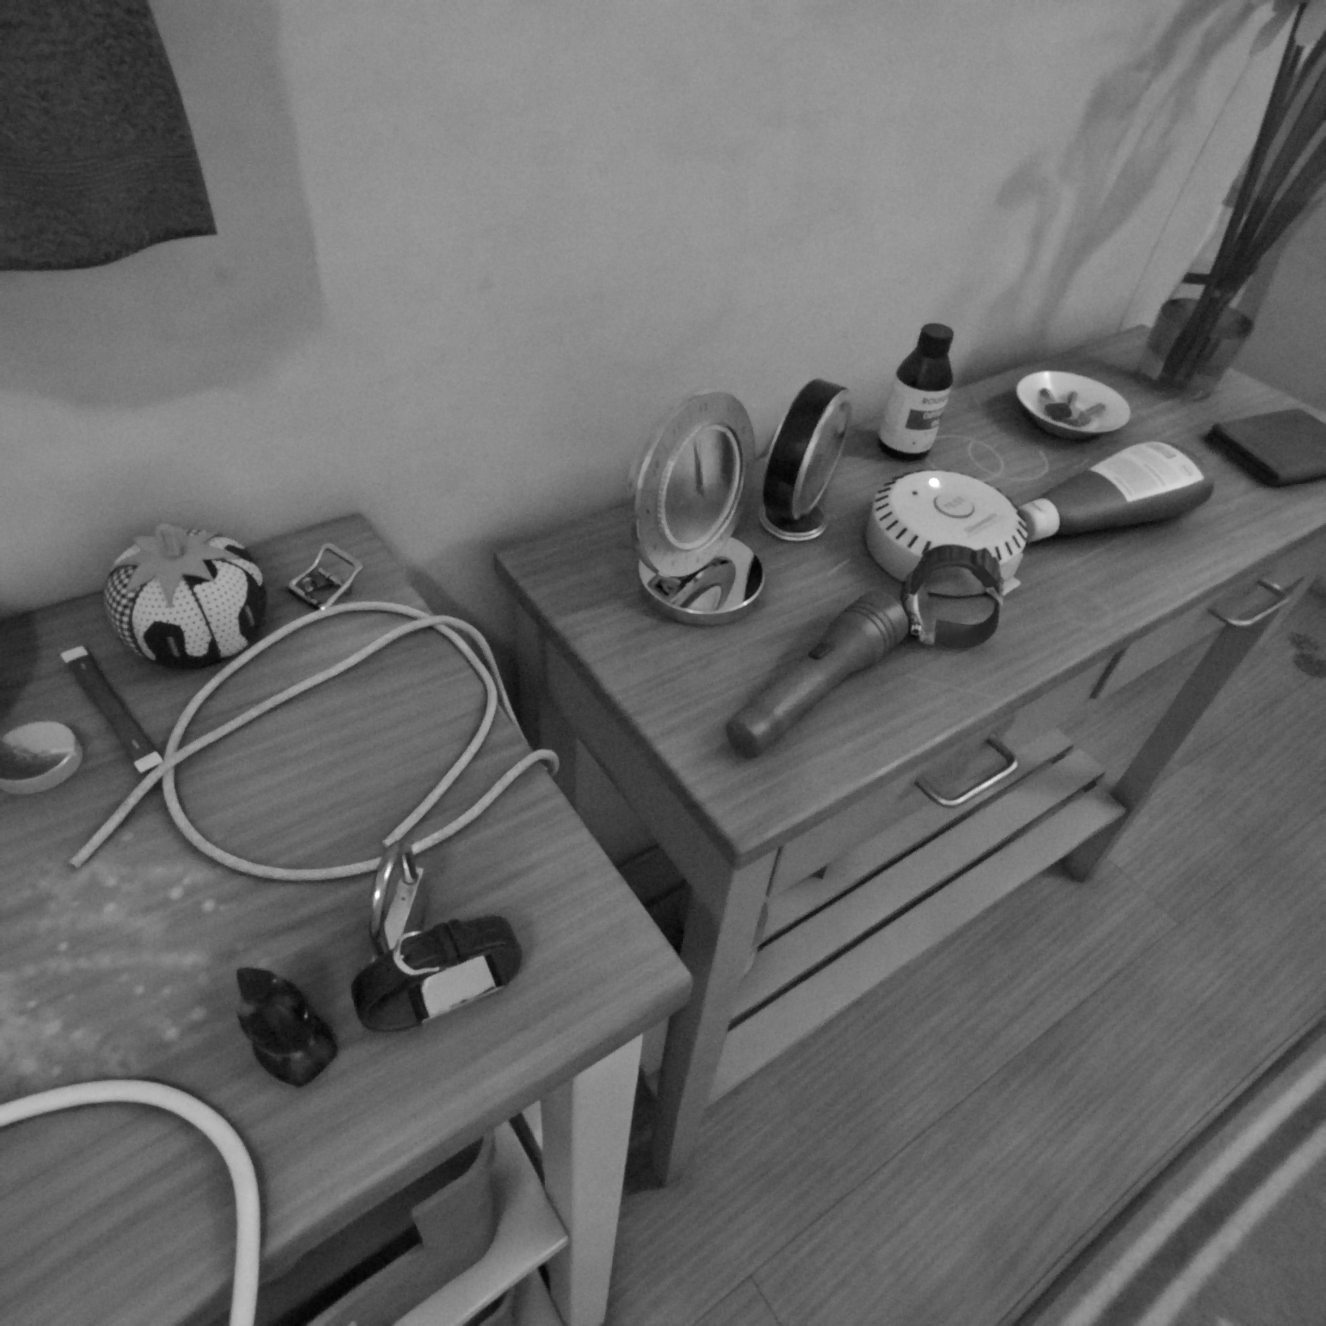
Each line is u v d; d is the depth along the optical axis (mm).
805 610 740
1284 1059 1312
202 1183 388
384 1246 706
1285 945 1437
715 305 762
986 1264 1117
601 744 778
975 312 966
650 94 618
